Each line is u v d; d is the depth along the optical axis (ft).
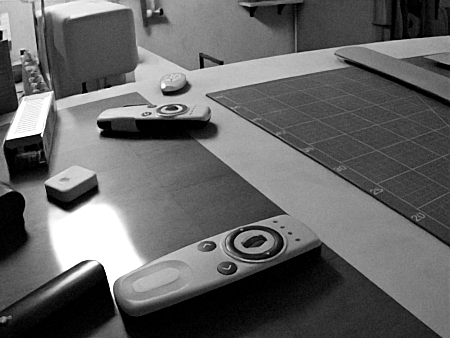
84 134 1.727
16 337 0.725
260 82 2.231
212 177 1.369
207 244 0.954
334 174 1.359
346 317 0.831
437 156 1.414
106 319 0.848
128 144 1.616
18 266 0.994
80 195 1.299
